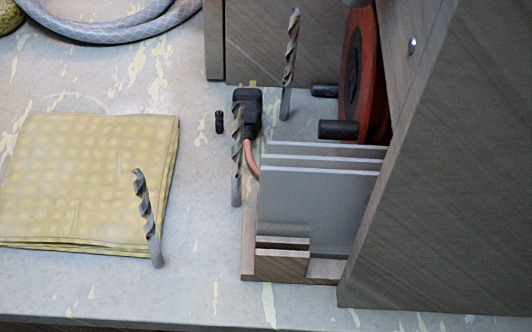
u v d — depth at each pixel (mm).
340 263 437
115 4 630
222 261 451
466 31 211
